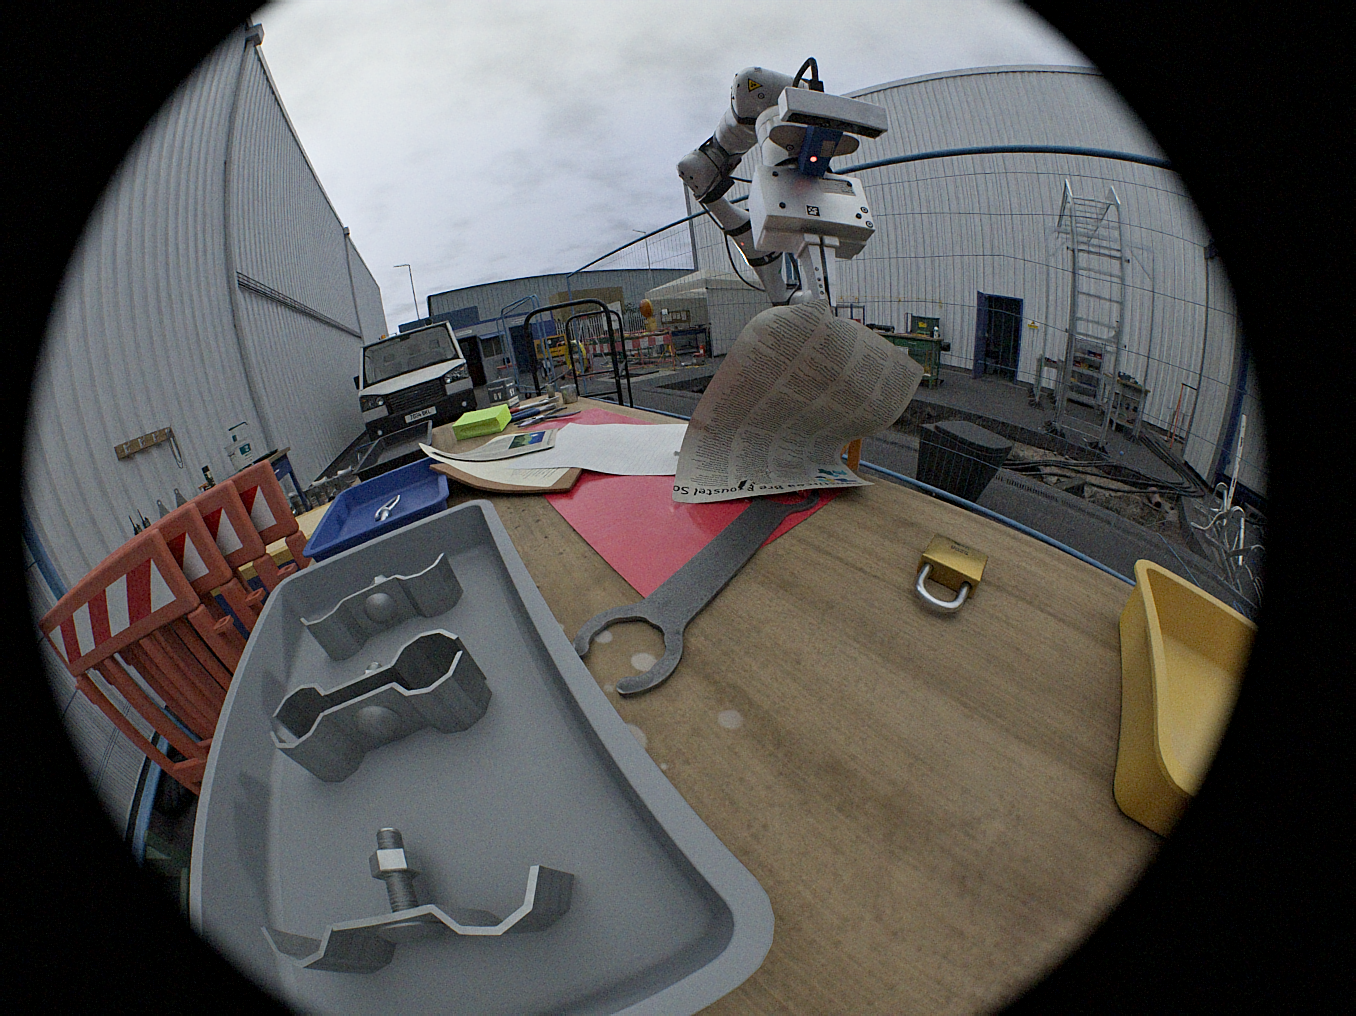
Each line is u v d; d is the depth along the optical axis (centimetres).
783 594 22.5
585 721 12.6
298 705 12.1
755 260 64.7
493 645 20.8
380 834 7.7
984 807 7.1
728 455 39.4
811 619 20.1
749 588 23.6
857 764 11.5
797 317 27.5
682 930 6.5
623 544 30.2
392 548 26.8
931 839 7.1
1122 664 7.4
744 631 20.3
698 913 7.0
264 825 6.4
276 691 14.2
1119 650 8.4
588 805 11.7
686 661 19.0
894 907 5.3
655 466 44.3
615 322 363.0
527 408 94.8
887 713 13.3
